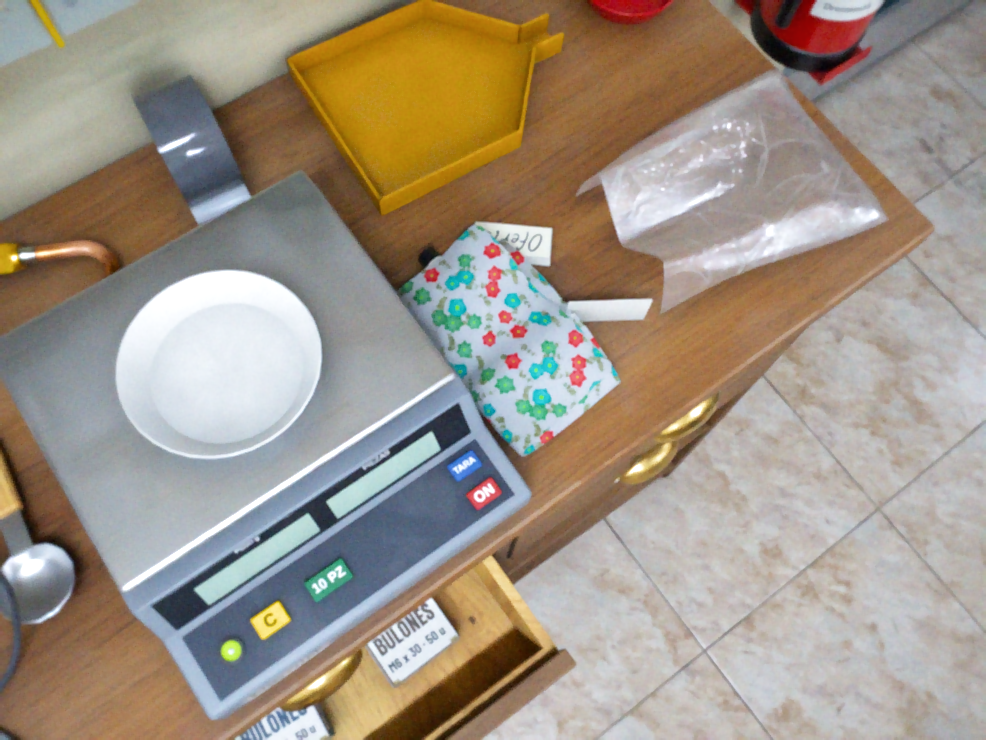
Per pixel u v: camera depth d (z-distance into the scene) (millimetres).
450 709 912
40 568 604
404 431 576
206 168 656
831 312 1716
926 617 1508
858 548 1547
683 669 1460
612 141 757
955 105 1916
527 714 1424
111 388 555
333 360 568
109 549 518
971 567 1543
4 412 646
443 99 761
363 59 774
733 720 1434
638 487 1476
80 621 595
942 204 1819
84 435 543
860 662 1476
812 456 1606
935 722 1446
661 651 1469
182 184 655
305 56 752
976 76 1948
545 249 713
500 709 783
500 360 656
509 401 646
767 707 1444
